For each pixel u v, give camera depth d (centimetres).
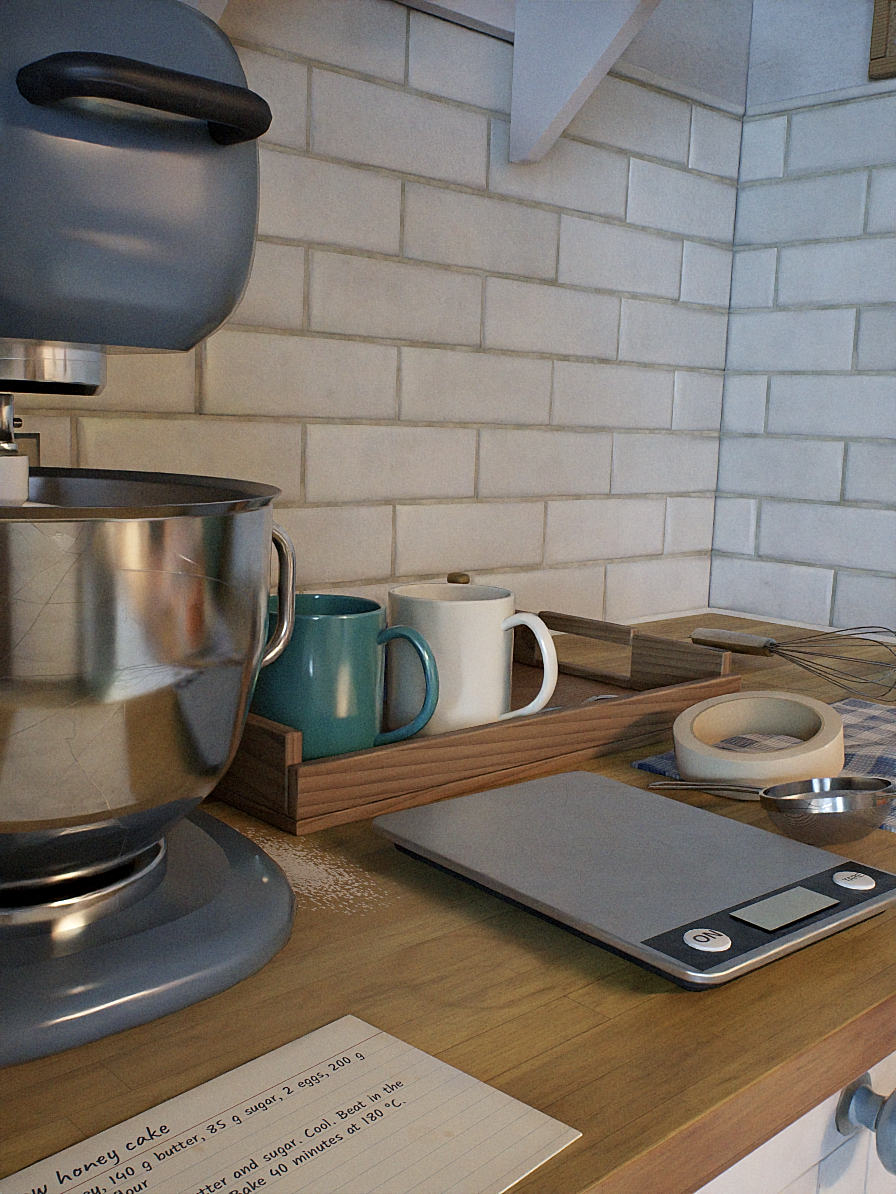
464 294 106.8
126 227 35.4
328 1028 41.6
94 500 54.1
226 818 63.0
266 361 93.4
